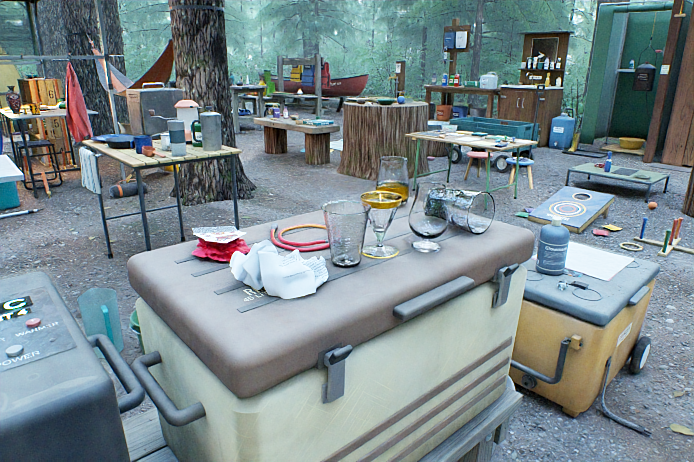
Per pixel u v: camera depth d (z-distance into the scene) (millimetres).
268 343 574
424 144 5025
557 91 6832
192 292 693
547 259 1625
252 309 646
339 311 646
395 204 791
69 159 5588
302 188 4528
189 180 4010
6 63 5782
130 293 2440
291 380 620
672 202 4161
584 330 1440
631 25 6764
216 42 3770
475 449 1064
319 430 667
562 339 1503
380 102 4752
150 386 704
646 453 1426
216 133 2299
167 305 689
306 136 5542
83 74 6528
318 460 685
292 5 17686
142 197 2117
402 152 4825
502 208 3926
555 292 1521
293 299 675
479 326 901
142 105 2566
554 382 1507
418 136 4224
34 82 5148
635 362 1745
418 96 14610
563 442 1479
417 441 862
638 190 4560
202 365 655
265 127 6189
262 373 565
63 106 4638
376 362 711
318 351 620
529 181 4478
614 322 1457
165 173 5149
